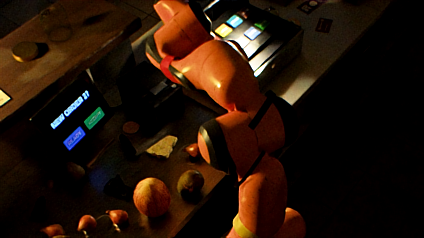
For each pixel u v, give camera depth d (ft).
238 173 3.080
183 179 4.466
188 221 4.627
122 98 5.130
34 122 4.273
